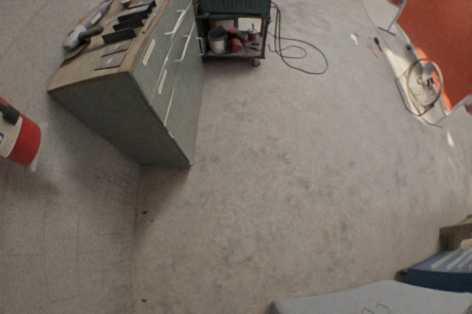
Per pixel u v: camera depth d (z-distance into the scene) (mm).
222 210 1192
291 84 1513
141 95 511
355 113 1451
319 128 1389
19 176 316
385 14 2318
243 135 1354
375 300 708
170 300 990
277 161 1300
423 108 1553
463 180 1279
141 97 521
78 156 640
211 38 1288
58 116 497
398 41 1986
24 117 269
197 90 1203
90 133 716
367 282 1026
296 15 1903
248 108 1425
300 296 1018
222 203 1206
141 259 1068
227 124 1378
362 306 690
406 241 1108
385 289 806
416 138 1412
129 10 446
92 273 641
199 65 1189
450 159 1360
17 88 266
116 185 958
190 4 782
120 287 853
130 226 1093
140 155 1023
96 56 422
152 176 1247
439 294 429
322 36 1778
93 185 749
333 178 1270
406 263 1047
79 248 593
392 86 1606
